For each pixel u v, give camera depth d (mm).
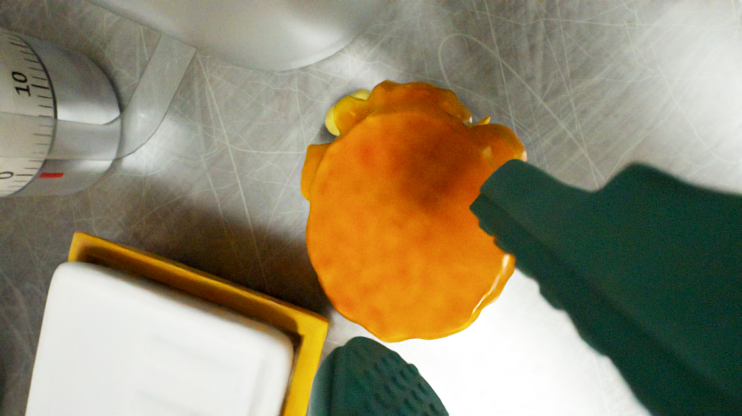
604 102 165
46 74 172
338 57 184
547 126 170
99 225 213
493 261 145
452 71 175
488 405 183
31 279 224
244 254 199
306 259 193
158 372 186
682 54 159
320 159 165
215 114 197
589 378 174
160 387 187
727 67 156
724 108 158
